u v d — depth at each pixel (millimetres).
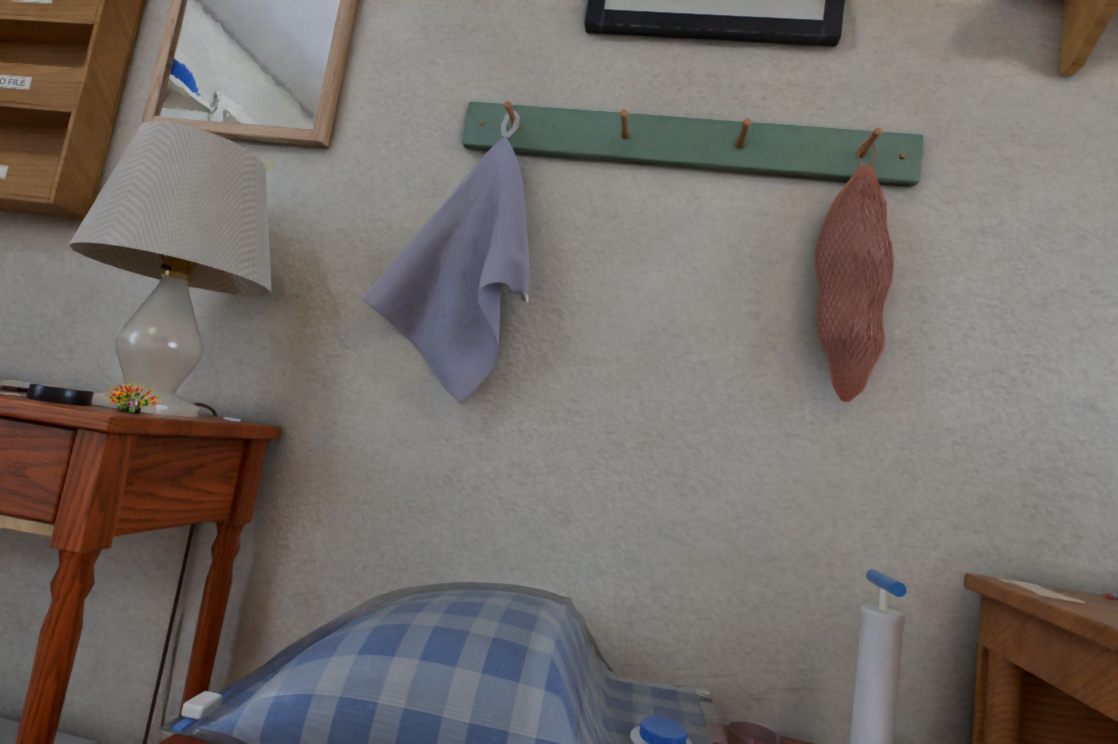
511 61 1072
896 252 948
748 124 916
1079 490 873
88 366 1094
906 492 900
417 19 1106
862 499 907
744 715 887
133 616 1021
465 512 976
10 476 711
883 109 980
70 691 1017
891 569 889
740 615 906
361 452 1011
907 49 988
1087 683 628
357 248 1060
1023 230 929
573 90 1050
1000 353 910
